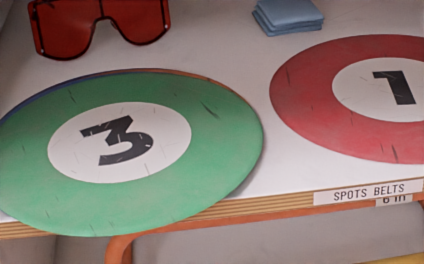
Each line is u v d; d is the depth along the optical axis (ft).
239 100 2.001
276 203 1.712
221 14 2.598
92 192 1.684
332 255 3.065
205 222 2.581
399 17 2.492
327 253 3.078
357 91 2.053
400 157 1.767
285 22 2.387
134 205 1.633
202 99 2.017
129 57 2.353
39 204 1.656
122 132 1.898
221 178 1.700
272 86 2.112
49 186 1.714
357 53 2.254
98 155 1.814
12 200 1.675
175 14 2.626
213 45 2.385
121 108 2.004
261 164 1.799
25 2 2.852
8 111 2.108
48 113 2.010
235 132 1.864
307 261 3.046
